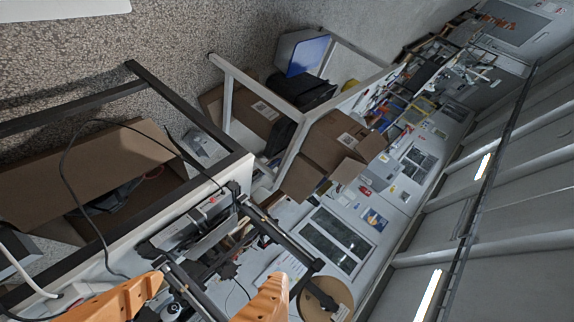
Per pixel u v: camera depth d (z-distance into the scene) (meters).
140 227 0.637
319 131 1.056
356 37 2.522
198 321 3.331
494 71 8.271
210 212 0.795
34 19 0.203
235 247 0.865
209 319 0.694
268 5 1.314
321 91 1.858
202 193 0.739
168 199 0.692
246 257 4.268
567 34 8.062
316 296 0.786
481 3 7.957
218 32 1.206
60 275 0.554
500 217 3.515
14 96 0.822
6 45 0.725
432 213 5.495
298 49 1.561
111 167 0.993
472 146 7.127
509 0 8.346
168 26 1.003
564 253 2.405
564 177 3.228
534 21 8.294
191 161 1.490
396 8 2.742
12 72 0.775
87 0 0.216
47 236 0.953
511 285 2.538
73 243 1.101
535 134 4.772
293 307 3.955
